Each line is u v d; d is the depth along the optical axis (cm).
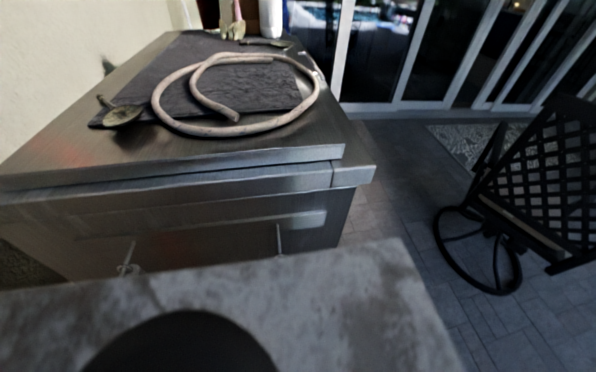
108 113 25.5
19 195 20.1
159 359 7.2
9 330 7.7
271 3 51.0
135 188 21.8
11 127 42.2
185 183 22.7
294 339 8.5
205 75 36.9
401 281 10.3
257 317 8.9
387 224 128.5
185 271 10.1
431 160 175.6
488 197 87.5
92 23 67.1
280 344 8.3
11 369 6.9
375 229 125.7
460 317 93.4
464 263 112.3
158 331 8.0
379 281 10.3
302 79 38.3
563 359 81.8
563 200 66.2
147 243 27.1
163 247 29.2
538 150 66.1
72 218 22.4
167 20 129.3
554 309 96.1
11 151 42.0
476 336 88.1
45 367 7.1
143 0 100.7
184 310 8.7
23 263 42.9
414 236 123.4
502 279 106.4
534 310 95.7
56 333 7.8
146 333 7.9
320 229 33.5
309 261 10.8
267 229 29.8
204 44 51.4
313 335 8.6
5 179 19.3
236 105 29.4
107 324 8.2
